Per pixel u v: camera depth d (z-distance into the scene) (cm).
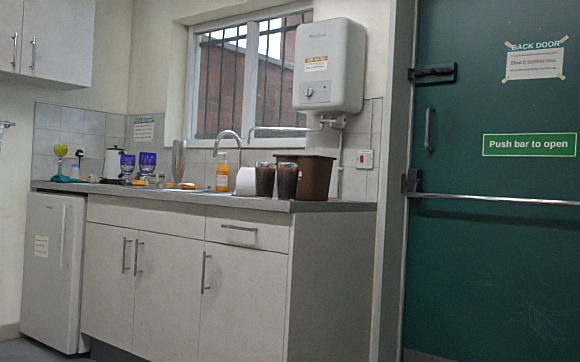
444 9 236.2
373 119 233.7
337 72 223.1
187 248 221.7
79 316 273.5
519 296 211.5
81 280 273.6
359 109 233.8
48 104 313.1
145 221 240.8
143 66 345.3
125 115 353.9
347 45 223.7
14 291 302.6
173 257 227.2
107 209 260.8
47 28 280.4
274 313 190.2
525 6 214.3
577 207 199.6
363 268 224.2
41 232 290.3
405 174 241.5
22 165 303.5
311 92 229.6
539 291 206.9
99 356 271.7
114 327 253.0
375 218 230.6
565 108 203.6
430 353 234.1
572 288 199.6
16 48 264.5
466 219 226.2
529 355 208.3
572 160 201.3
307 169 199.2
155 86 336.3
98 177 340.2
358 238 220.2
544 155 207.5
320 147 251.4
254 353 195.5
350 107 228.1
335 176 245.3
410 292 241.3
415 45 242.0
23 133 303.3
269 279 192.3
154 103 336.3
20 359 270.2
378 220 231.1
